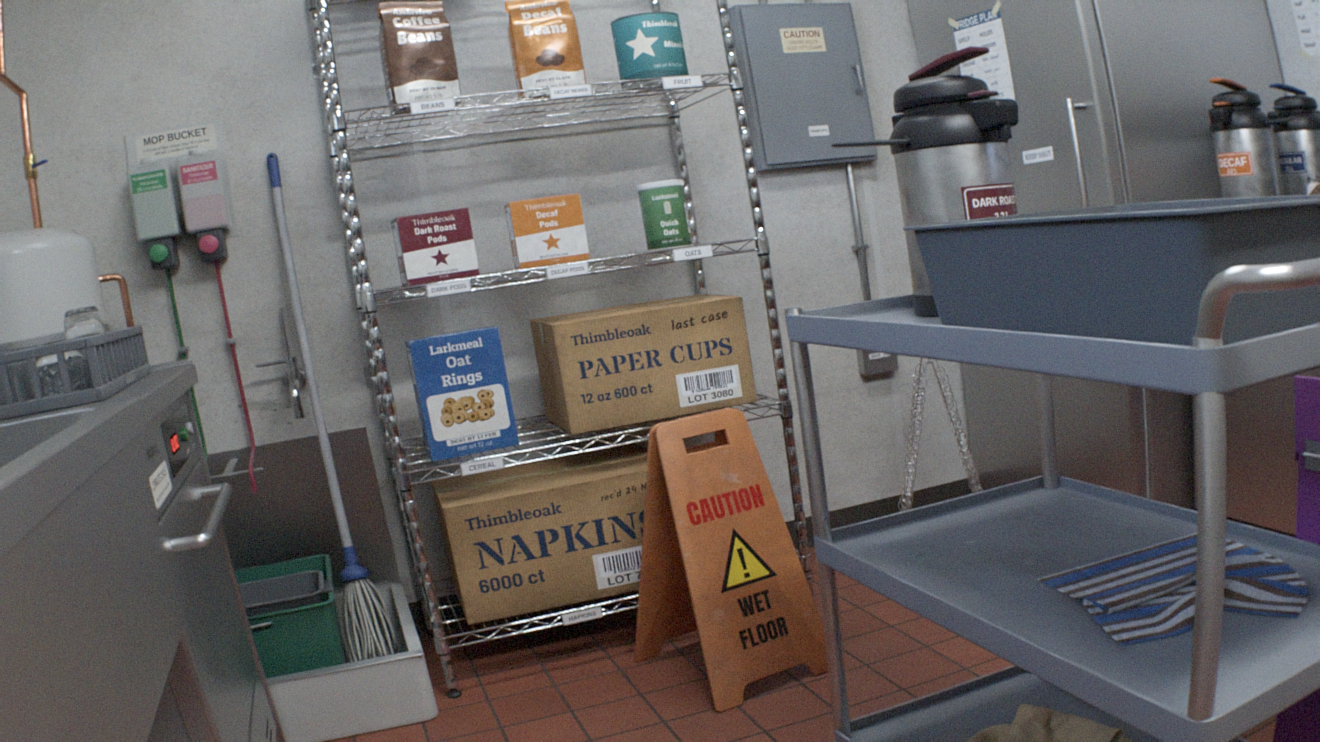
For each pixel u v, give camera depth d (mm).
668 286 2696
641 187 2257
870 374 2856
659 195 2241
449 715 2100
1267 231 747
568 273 2136
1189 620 969
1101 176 2207
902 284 2900
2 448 1163
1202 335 691
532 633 2533
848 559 1351
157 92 2257
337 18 2359
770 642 2028
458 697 2190
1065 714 1350
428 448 2185
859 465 2932
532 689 2190
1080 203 2223
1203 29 2239
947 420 3003
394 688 2048
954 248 1061
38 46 2145
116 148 2247
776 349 2307
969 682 1581
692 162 2672
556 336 2226
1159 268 781
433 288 2059
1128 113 2184
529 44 2153
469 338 2170
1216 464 705
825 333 1286
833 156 2722
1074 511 1427
